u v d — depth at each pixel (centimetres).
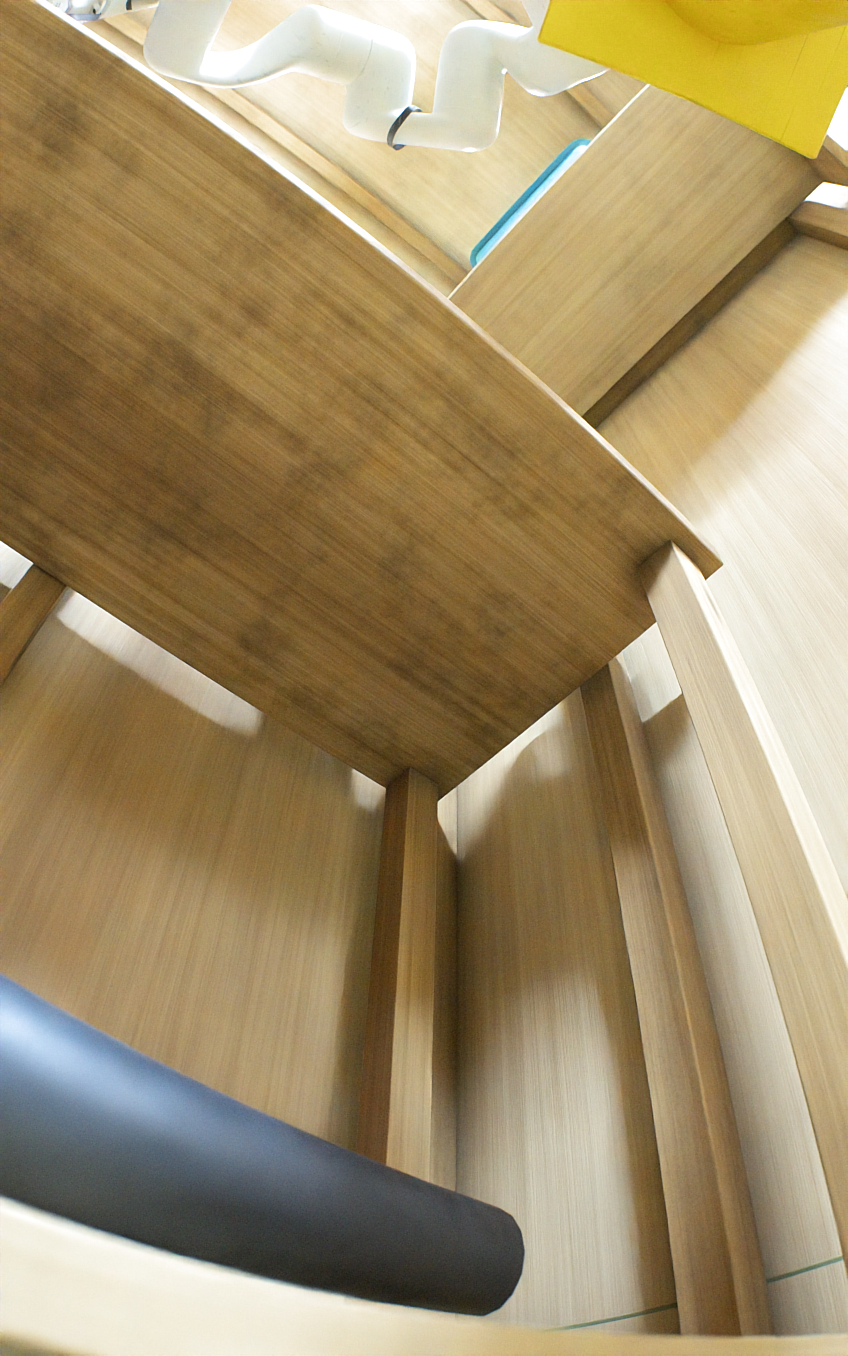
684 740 74.6
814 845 45.1
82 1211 24.3
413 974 71.6
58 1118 24.3
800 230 108.3
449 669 83.8
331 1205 29.4
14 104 50.5
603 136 102.5
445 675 84.3
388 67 81.7
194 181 55.3
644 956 58.7
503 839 90.1
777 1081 47.3
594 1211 52.0
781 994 39.2
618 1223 49.8
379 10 168.7
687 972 55.8
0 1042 24.3
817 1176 41.0
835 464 76.8
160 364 64.6
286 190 55.9
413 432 68.3
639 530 73.4
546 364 124.9
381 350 63.9
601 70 71.5
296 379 65.5
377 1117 60.3
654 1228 47.4
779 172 103.4
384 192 200.7
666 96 98.1
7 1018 25.3
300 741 96.4
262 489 71.9
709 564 75.3
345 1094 68.5
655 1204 48.6
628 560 75.4
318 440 68.9
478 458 69.7
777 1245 40.0
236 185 55.6
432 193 201.2
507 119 188.0
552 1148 58.9
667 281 115.5
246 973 70.1
